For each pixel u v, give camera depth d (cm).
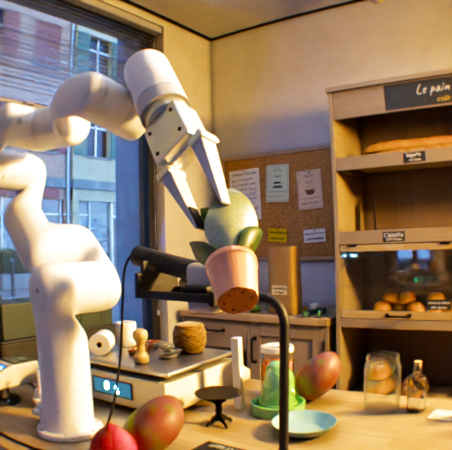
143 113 69.6
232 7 267.6
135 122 78.2
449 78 195.4
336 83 266.0
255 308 253.3
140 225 277.4
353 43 260.0
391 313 209.2
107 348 107.9
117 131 78.5
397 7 244.9
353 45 260.0
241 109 301.7
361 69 257.5
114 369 104.0
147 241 274.1
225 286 52.4
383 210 247.6
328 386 99.6
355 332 238.3
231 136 305.5
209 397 88.2
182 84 291.9
